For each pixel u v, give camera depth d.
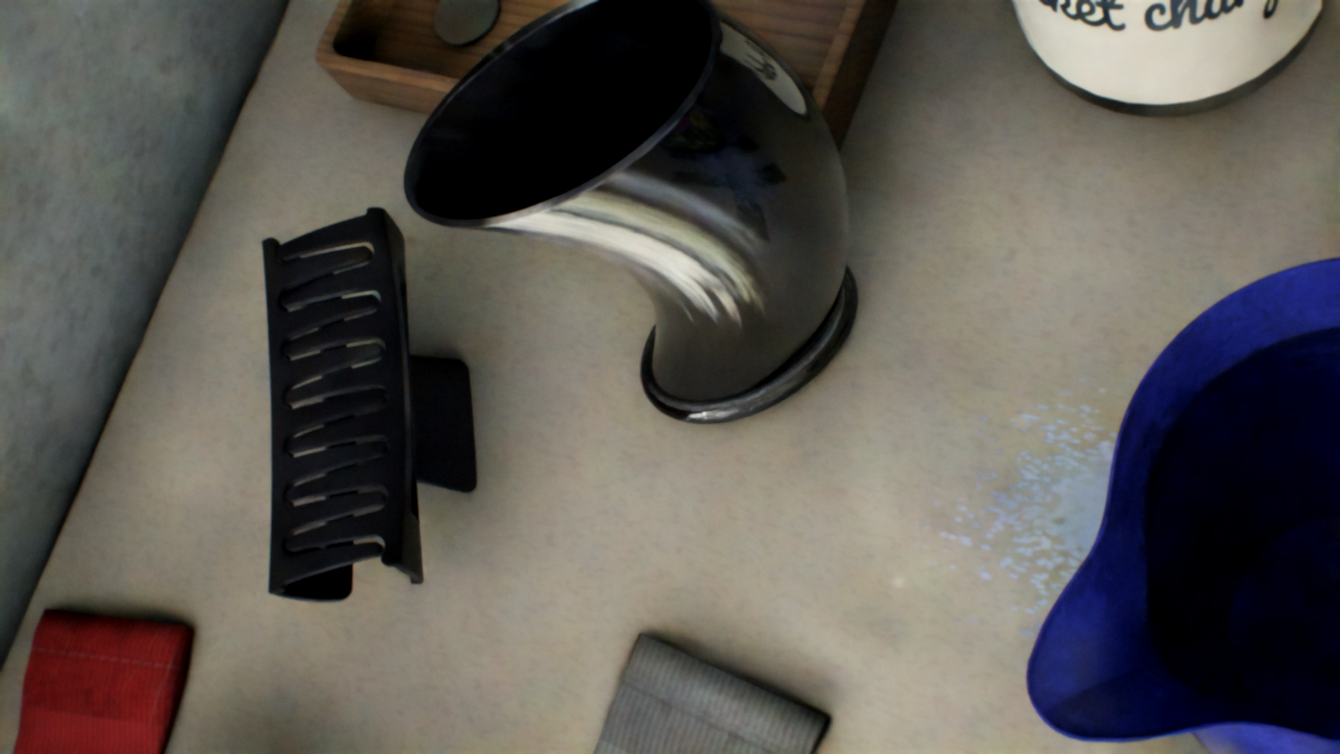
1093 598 0.314
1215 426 0.388
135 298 0.574
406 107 0.563
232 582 0.525
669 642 0.469
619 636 0.475
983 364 0.467
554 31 0.384
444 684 0.488
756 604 0.465
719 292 0.426
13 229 0.520
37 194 0.526
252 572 0.524
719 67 0.363
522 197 0.402
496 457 0.509
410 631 0.498
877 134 0.504
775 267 0.423
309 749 0.496
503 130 0.396
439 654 0.492
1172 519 0.398
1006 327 0.468
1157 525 0.392
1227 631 0.415
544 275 0.526
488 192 0.393
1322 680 0.404
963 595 0.446
